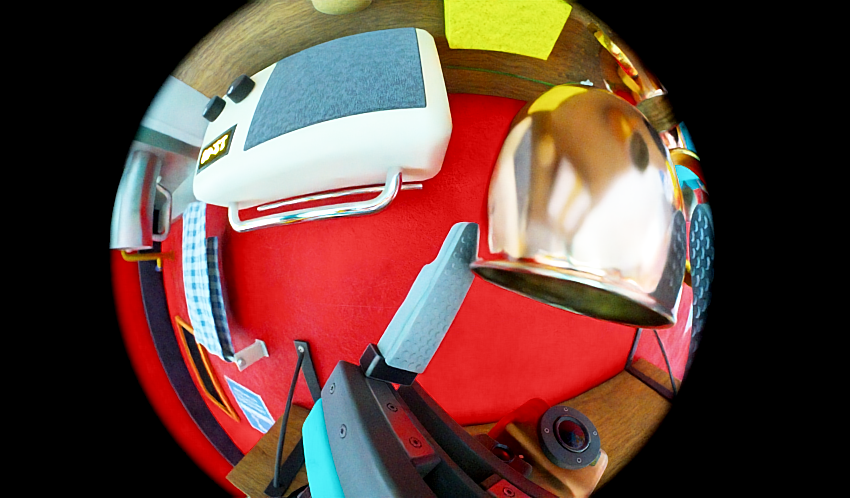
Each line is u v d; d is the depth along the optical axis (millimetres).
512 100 172
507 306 186
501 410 191
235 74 71
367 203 116
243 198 122
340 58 73
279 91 75
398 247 193
